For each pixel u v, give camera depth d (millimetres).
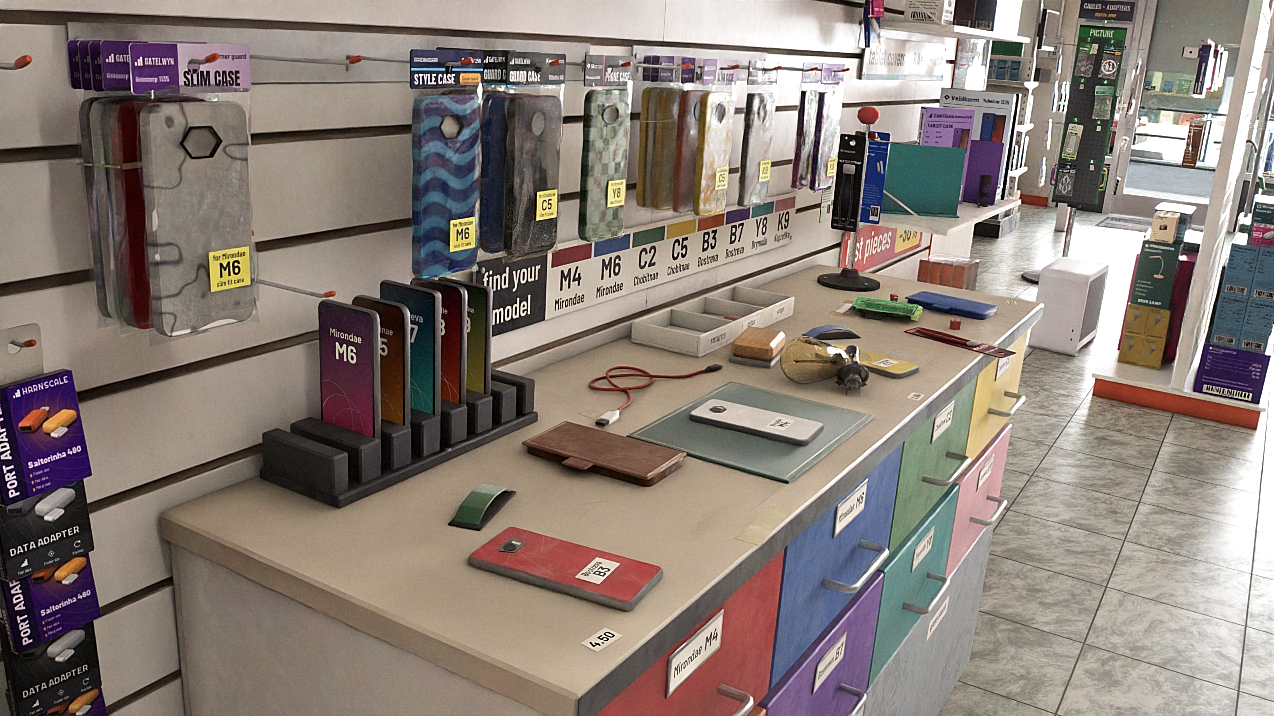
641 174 1462
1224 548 3002
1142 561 2894
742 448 1171
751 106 1501
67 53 735
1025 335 1984
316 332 1086
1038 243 7911
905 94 2494
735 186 1818
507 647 773
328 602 840
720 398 1330
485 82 1061
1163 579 2797
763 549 965
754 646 1049
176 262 757
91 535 817
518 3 1232
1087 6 6128
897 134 2502
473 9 1169
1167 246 4276
